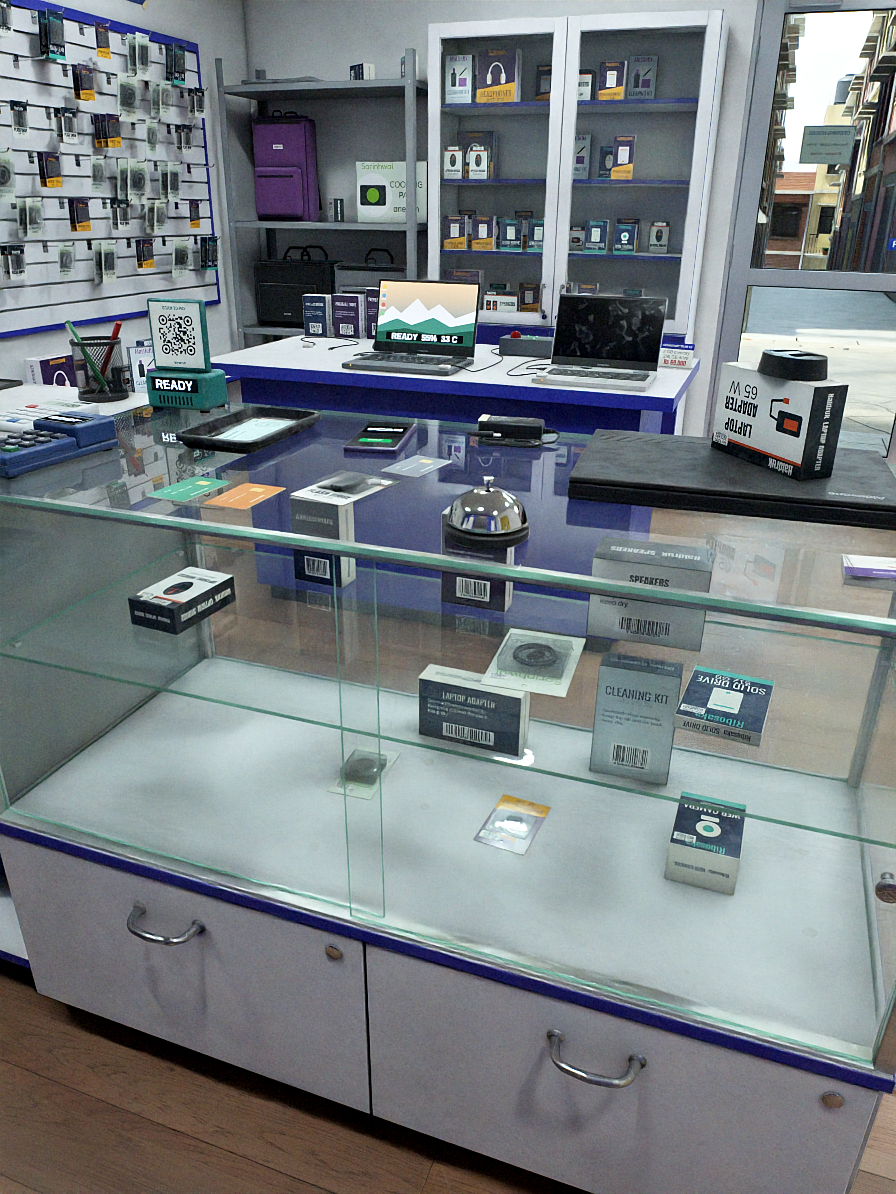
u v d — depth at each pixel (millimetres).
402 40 4004
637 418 2297
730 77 3629
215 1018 1237
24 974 1505
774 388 983
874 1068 887
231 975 1184
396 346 2642
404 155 4201
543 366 2569
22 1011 1434
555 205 3723
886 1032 865
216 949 1173
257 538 883
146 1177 1190
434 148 3799
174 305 1341
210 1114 1276
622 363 2423
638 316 2399
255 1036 1221
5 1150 1220
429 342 2606
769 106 3632
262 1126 1261
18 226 3086
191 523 904
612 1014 974
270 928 1117
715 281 3953
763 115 3652
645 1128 1027
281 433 1195
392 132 4178
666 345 2574
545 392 2263
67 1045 1377
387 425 1279
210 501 966
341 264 4227
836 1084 904
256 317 4701
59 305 3370
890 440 3981
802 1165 965
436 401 2470
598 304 2430
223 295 4392
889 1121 1276
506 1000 1022
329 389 2569
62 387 1567
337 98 4184
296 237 4547
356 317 3034
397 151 4205
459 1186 1186
